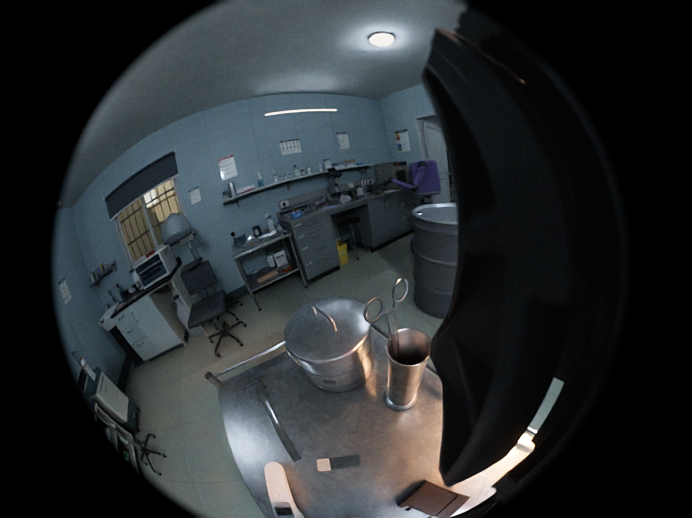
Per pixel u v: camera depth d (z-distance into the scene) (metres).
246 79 1.063
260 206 2.196
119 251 1.097
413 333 0.224
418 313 1.544
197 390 1.037
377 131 2.762
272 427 0.251
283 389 0.337
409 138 2.545
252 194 2.084
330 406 0.292
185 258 1.792
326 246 2.213
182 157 1.373
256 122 1.740
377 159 2.963
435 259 1.220
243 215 2.105
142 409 0.581
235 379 0.362
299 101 1.900
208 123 1.388
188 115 1.154
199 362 1.346
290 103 1.852
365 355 0.299
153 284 1.255
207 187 1.718
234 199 1.972
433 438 0.185
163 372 1.145
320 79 1.541
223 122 1.499
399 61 1.132
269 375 0.374
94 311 0.649
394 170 2.624
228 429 0.232
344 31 0.605
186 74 0.470
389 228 2.787
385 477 0.141
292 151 2.164
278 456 0.191
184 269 1.355
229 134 1.618
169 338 1.374
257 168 2.000
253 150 1.880
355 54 1.021
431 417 0.224
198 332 1.724
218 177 1.757
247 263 2.323
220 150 1.640
